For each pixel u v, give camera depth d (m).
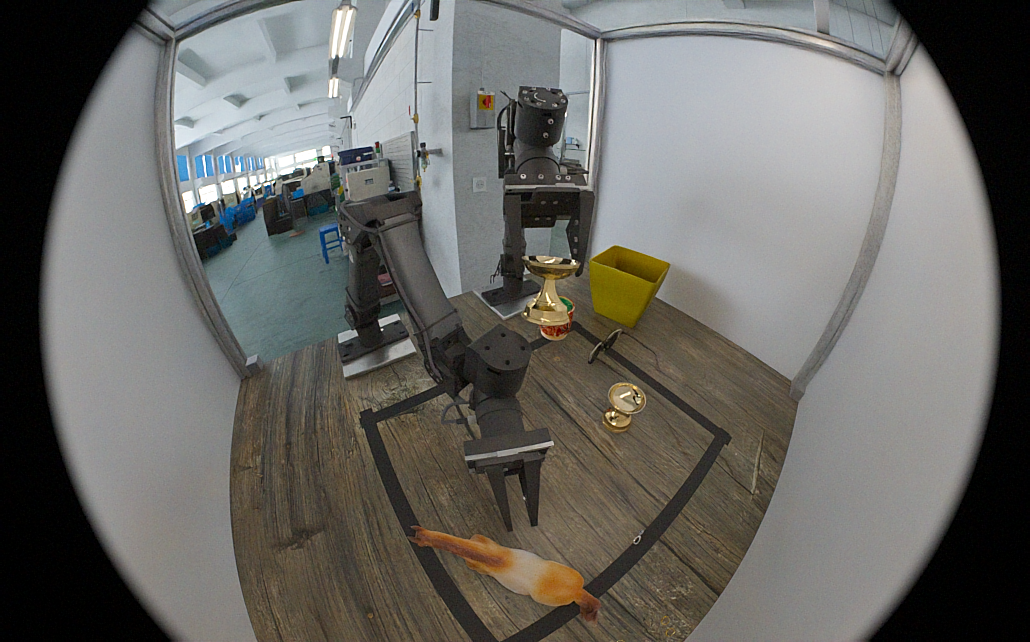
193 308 0.312
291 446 0.365
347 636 0.124
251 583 0.121
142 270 0.143
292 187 5.155
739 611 0.108
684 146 0.607
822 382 0.354
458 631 0.173
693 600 0.179
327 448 0.383
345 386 0.513
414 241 0.334
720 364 0.593
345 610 0.160
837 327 0.359
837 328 0.360
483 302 0.816
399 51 1.443
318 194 5.917
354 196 2.017
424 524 0.306
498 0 0.396
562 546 0.288
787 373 0.522
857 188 0.243
